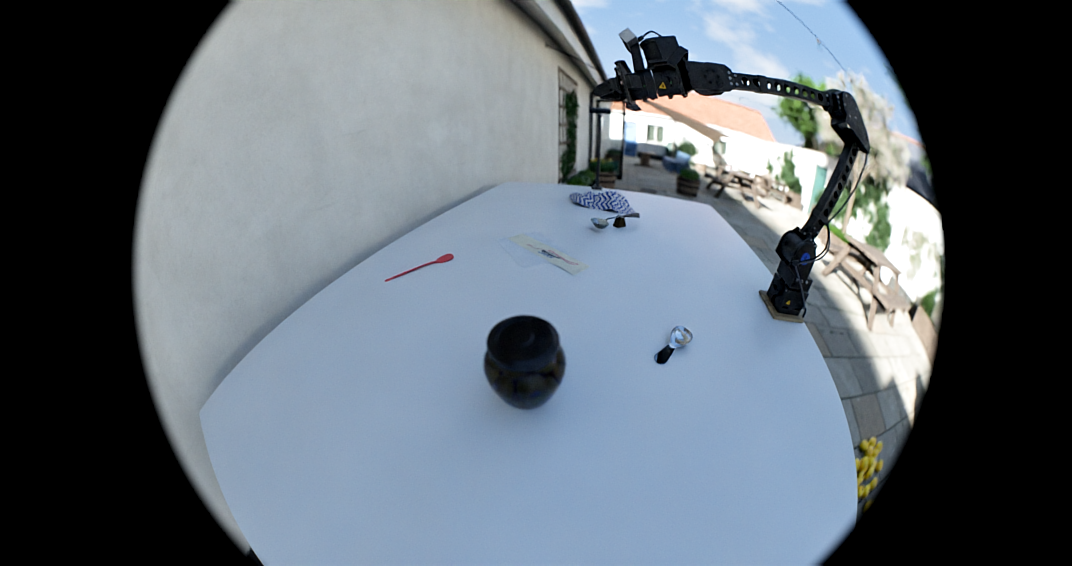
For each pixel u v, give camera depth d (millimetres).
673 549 126
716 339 401
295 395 269
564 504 200
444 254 719
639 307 500
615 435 275
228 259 298
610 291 552
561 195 1278
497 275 616
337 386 311
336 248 681
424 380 350
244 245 349
